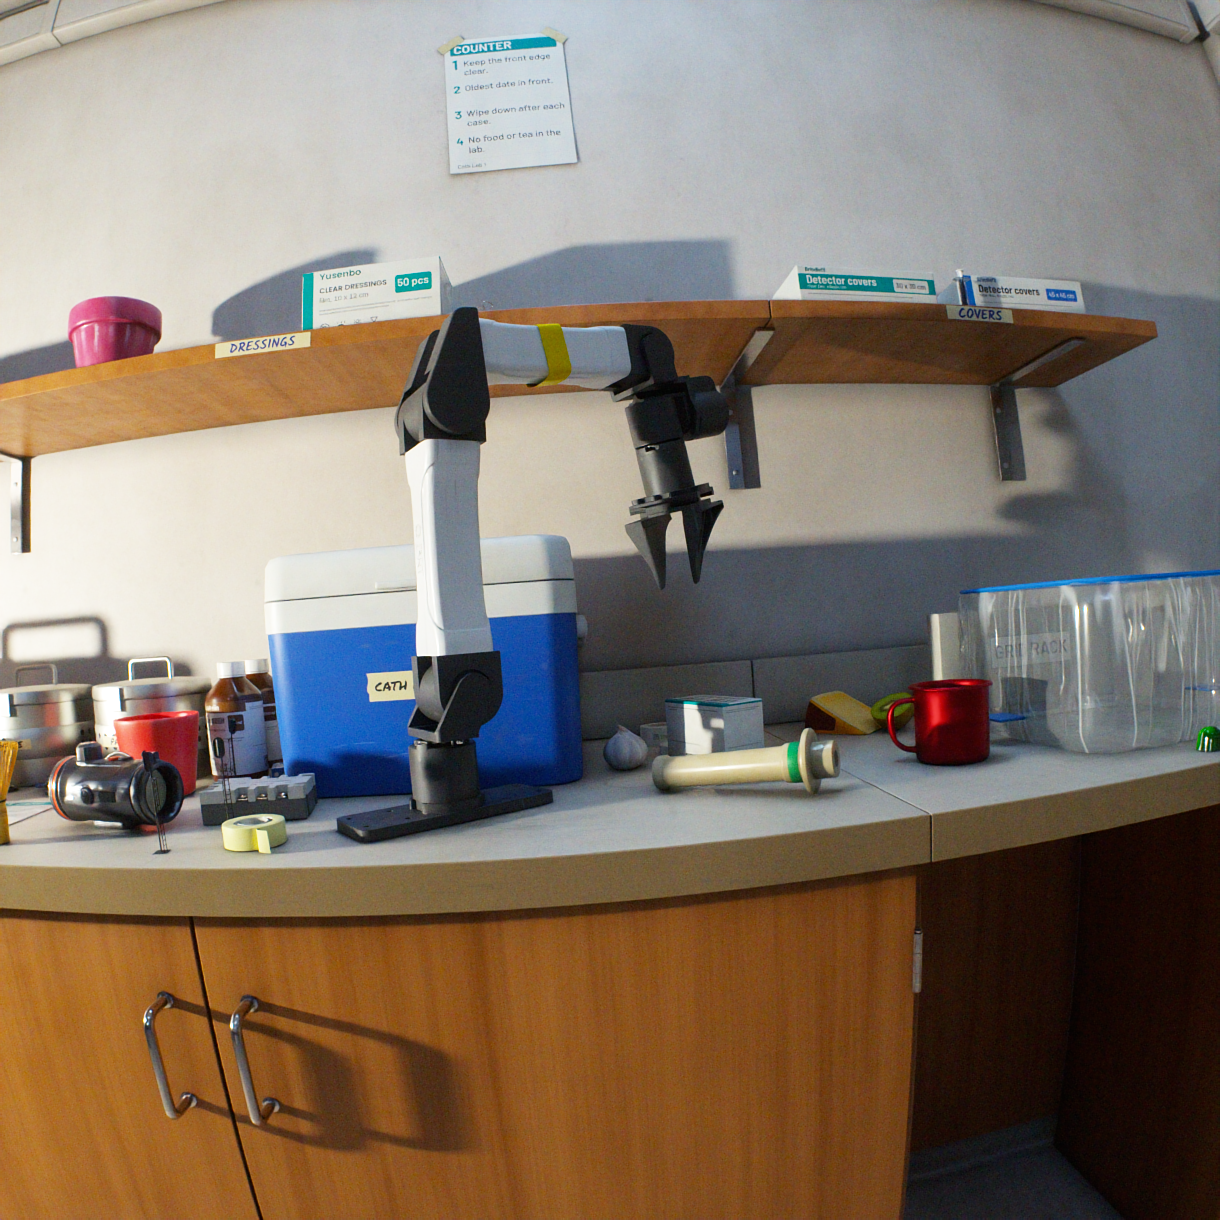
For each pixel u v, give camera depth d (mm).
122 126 1131
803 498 1181
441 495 688
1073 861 1176
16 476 1109
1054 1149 1164
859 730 982
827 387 1184
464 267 1159
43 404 893
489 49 1160
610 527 1168
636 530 843
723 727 814
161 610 1135
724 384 1142
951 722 731
